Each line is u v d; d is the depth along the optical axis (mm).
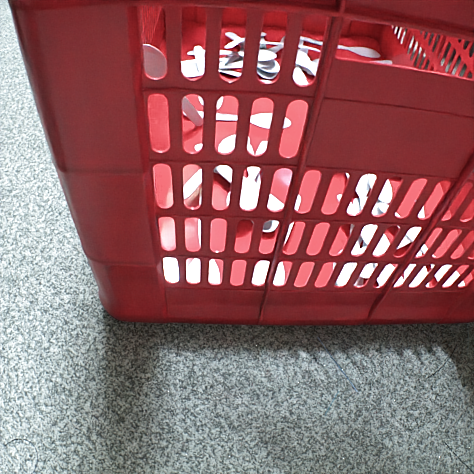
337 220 298
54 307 426
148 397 381
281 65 198
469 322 438
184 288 375
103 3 163
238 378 398
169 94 212
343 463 354
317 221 297
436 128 227
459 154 242
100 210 278
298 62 669
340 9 166
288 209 282
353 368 409
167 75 202
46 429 354
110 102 208
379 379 403
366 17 169
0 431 346
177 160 251
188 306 403
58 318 419
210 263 447
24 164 539
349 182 266
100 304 433
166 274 442
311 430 372
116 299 382
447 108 214
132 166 246
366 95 211
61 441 349
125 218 286
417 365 413
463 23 171
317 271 354
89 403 373
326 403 388
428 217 296
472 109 213
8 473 325
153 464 346
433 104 213
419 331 436
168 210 289
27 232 477
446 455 358
